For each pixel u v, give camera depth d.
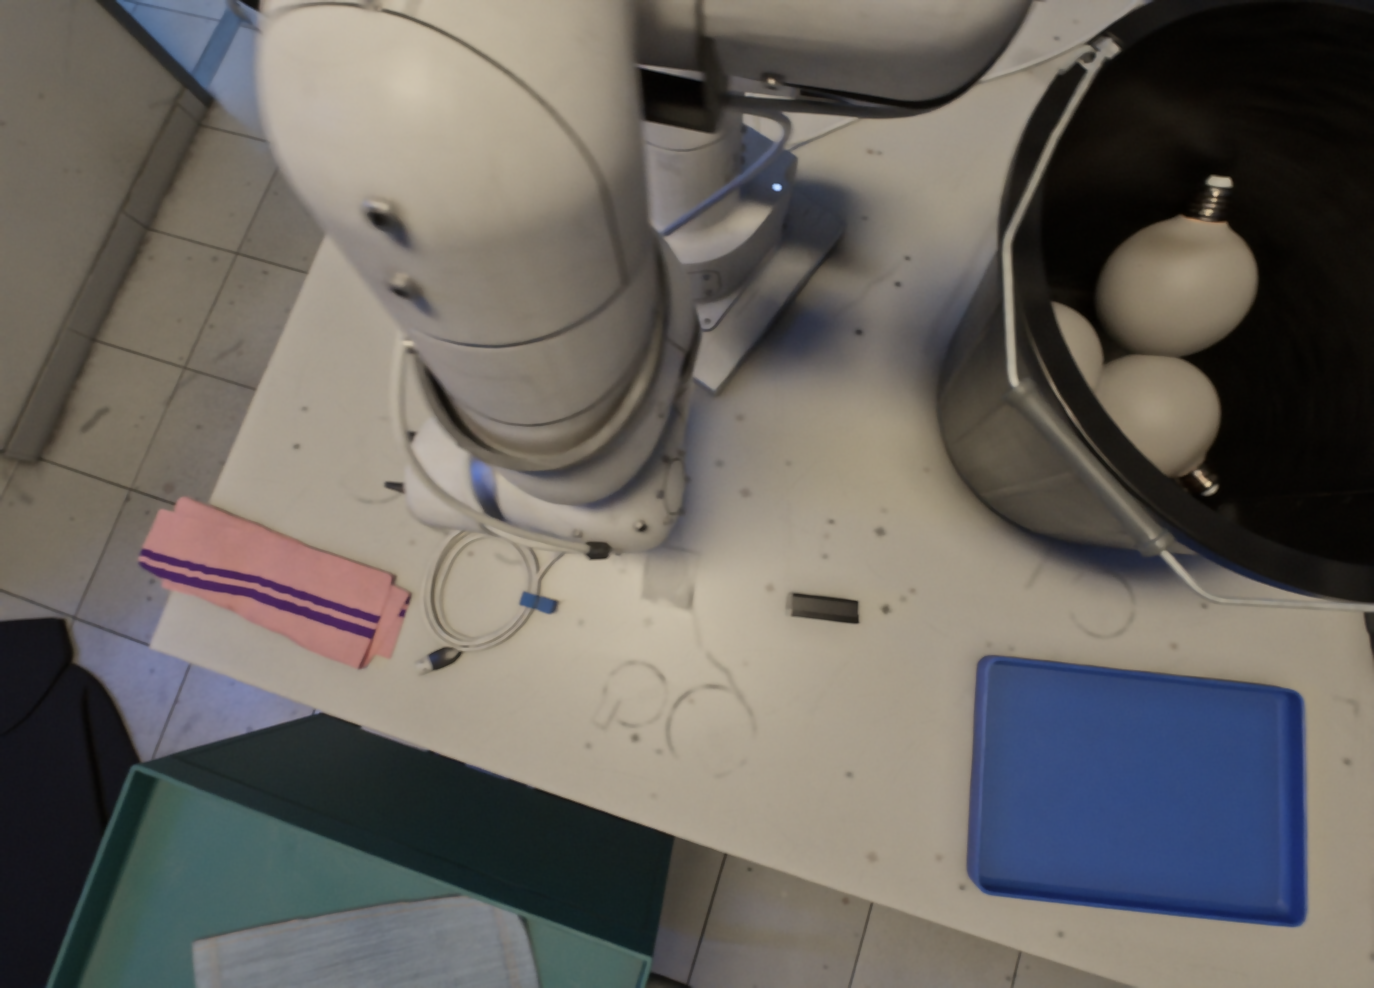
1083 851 0.499
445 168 0.112
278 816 0.513
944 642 0.530
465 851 0.555
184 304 1.472
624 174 0.136
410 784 0.654
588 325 0.163
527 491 0.253
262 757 0.606
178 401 1.434
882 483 0.553
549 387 0.180
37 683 1.313
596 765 0.522
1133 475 0.282
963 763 0.515
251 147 1.536
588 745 0.525
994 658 0.507
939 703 0.523
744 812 0.513
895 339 0.574
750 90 0.346
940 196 0.596
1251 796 0.502
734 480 0.557
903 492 0.551
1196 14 0.322
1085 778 0.508
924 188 0.597
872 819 0.510
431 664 0.530
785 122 0.240
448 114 0.108
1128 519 0.279
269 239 1.493
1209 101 0.380
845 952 1.217
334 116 0.108
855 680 0.527
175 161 1.520
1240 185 0.427
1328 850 0.496
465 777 0.719
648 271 0.176
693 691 0.529
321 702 0.536
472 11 0.106
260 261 1.485
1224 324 0.430
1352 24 0.326
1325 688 0.516
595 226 0.137
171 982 0.518
